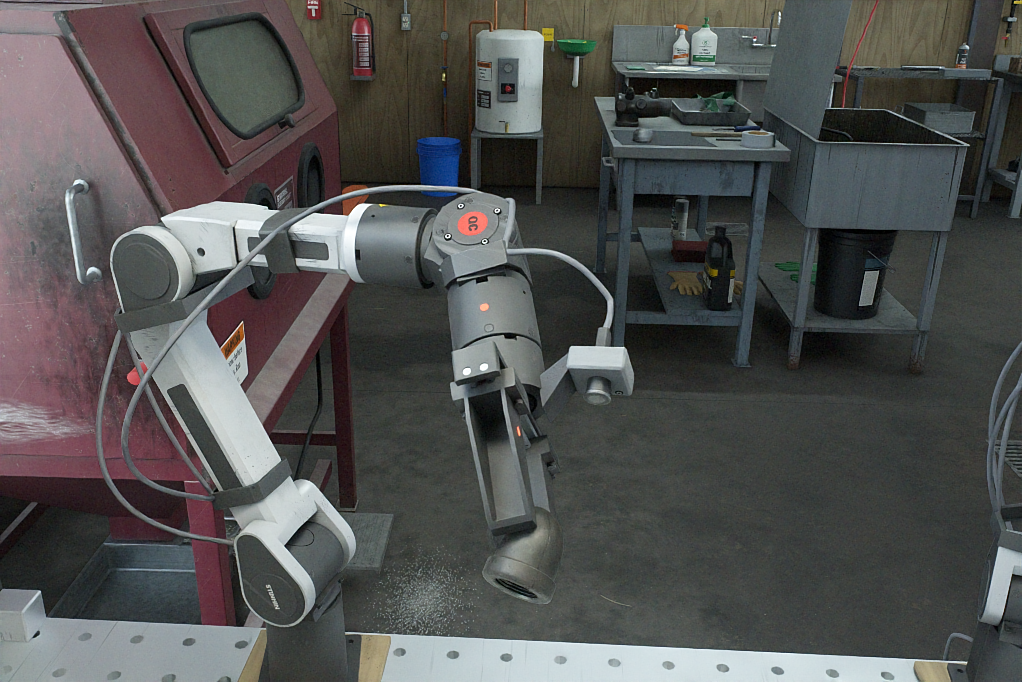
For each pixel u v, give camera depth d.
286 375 1.842
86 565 2.419
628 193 3.662
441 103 6.729
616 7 6.461
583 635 2.333
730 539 2.735
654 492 2.970
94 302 1.413
